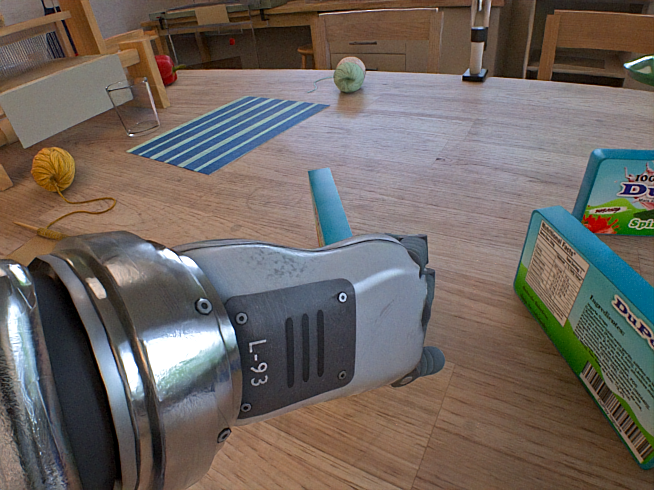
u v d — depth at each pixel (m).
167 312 0.072
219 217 0.437
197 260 0.099
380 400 0.242
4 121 0.621
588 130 0.514
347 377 0.118
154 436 0.069
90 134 0.749
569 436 0.208
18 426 0.056
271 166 0.525
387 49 2.128
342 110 0.671
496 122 0.563
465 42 1.910
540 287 0.261
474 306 0.293
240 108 0.744
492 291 0.303
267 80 0.897
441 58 2.017
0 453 0.055
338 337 0.112
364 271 0.119
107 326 0.067
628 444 0.194
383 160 0.502
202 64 2.720
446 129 0.560
